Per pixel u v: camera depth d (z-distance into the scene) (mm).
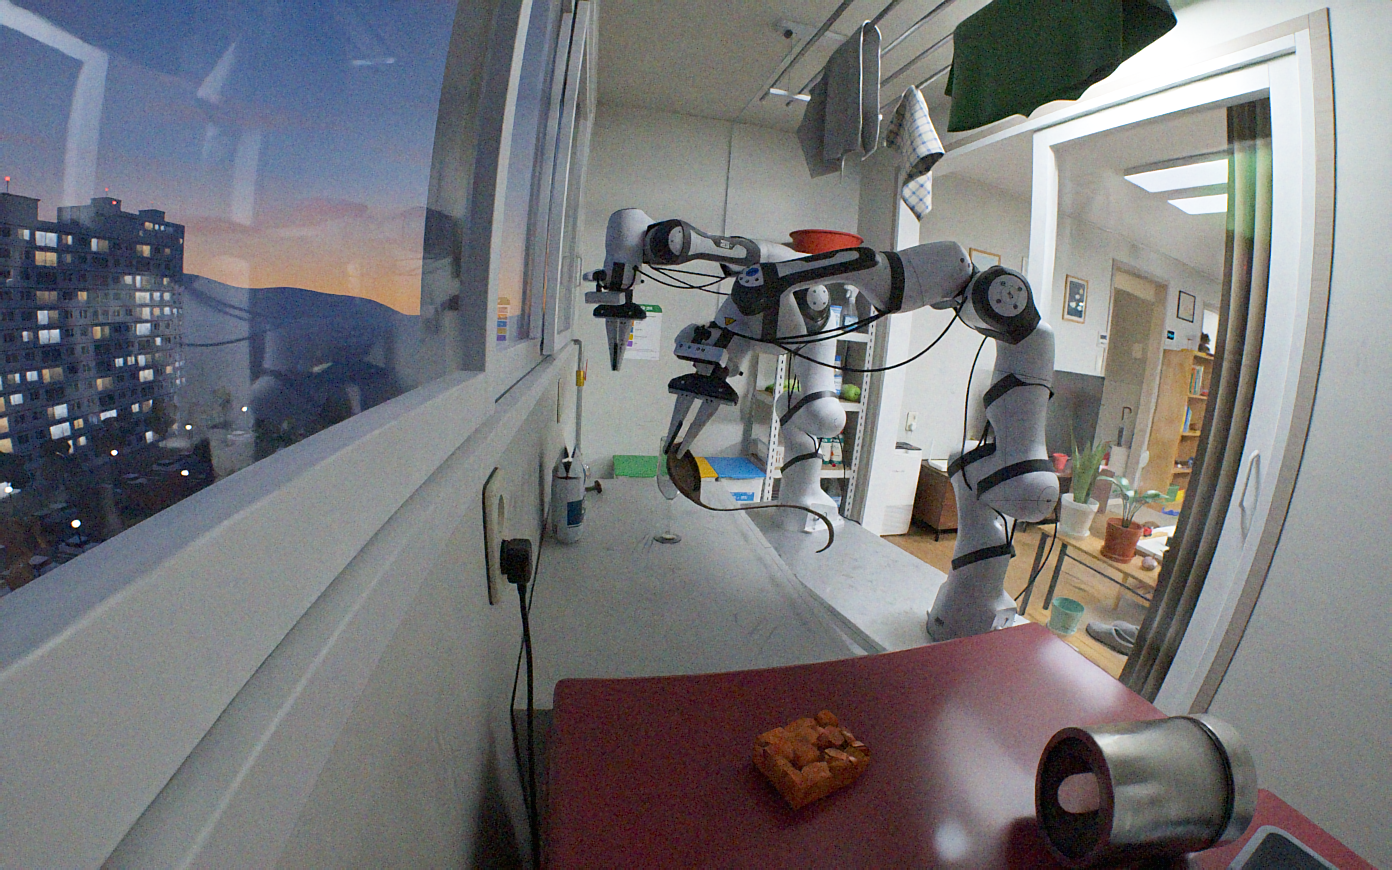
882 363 2567
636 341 2706
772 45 1702
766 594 851
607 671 615
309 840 106
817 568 1196
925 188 1464
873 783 327
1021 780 314
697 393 900
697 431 858
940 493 2887
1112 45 592
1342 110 541
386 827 163
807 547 1316
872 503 2687
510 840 429
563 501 959
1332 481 638
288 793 99
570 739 358
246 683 111
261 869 78
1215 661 846
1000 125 1637
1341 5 482
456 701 307
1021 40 813
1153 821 192
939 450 3267
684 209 2611
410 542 232
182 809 67
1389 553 511
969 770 332
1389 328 524
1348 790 481
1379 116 478
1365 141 514
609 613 753
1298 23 572
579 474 966
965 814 289
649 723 387
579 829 275
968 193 2935
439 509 286
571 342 2044
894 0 975
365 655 168
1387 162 484
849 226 2818
